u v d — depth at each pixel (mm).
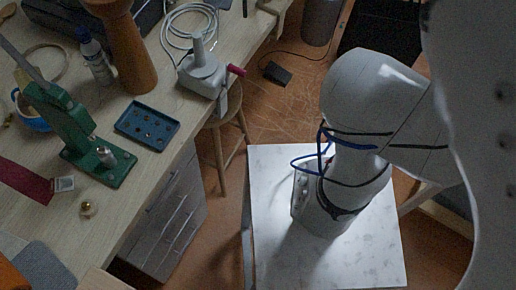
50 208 625
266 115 1484
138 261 904
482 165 90
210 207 1412
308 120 1479
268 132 1469
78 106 451
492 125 75
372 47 1349
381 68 321
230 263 1372
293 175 715
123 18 502
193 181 963
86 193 629
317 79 1517
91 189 630
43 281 597
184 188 926
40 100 453
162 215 884
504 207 95
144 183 632
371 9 1276
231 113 990
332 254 686
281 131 1470
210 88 620
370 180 460
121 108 659
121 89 667
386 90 323
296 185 701
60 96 422
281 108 1490
